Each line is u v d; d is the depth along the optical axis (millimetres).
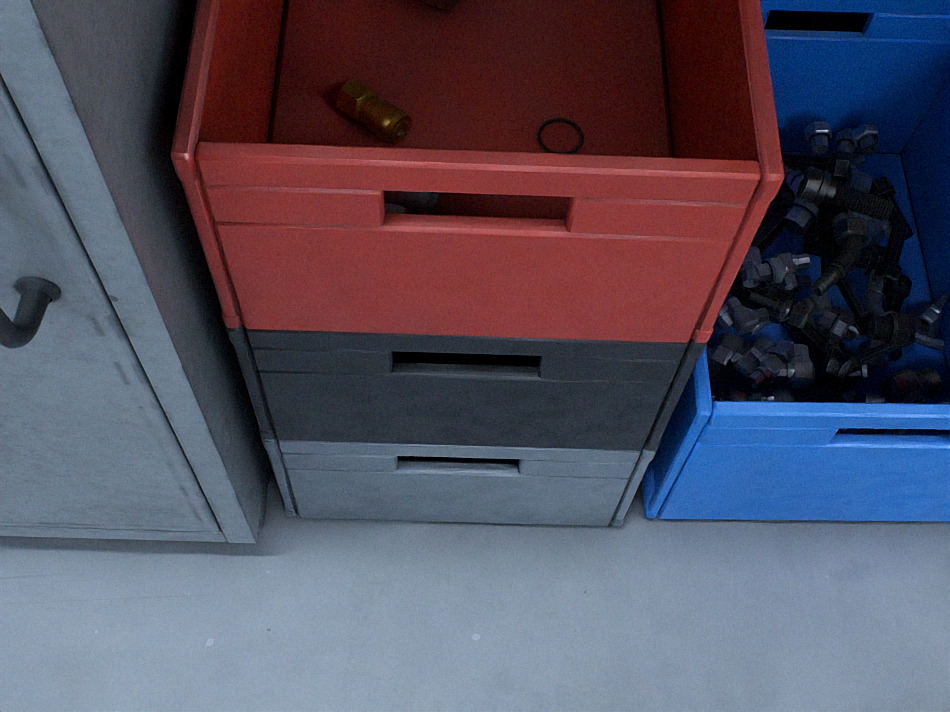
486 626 906
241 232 560
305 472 842
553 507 899
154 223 543
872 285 1012
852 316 980
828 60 1009
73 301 552
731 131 571
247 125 640
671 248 565
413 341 657
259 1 667
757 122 529
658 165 513
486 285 600
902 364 1013
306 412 747
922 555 945
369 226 556
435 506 902
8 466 746
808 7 952
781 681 893
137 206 513
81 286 539
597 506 895
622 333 644
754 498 898
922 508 919
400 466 841
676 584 927
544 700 881
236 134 608
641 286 598
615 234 555
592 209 537
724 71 589
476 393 717
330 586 917
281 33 757
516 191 525
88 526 851
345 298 615
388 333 652
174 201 582
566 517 919
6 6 378
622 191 523
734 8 572
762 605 921
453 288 603
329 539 936
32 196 474
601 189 522
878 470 845
